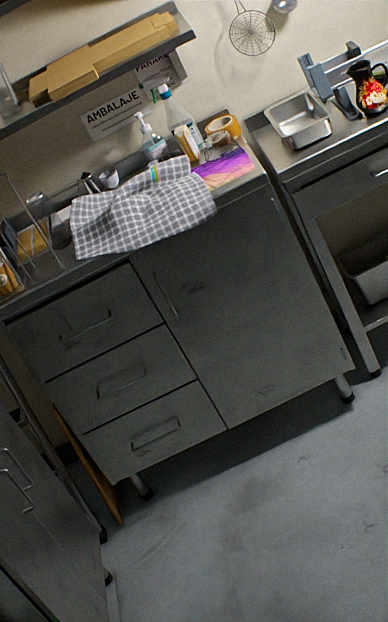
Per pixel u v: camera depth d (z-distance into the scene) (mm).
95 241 2575
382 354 3122
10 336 2639
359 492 2687
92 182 2808
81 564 2519
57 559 2361
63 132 2799
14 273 2568
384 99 2560
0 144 2784
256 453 3023
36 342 2663
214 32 2714
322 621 2382
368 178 2661
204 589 2659
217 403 2872
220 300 2690
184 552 2814
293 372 2859
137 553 2900
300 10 2717
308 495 2772
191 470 3100
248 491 2901
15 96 2615
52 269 2586
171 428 2892
